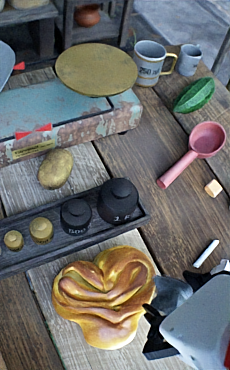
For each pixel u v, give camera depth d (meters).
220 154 0.636
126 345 0.429
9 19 1.588
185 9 2.558
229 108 0.715
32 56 1.943
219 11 2.654
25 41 2.021
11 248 0.448
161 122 0.658
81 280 0.438
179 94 0.657
